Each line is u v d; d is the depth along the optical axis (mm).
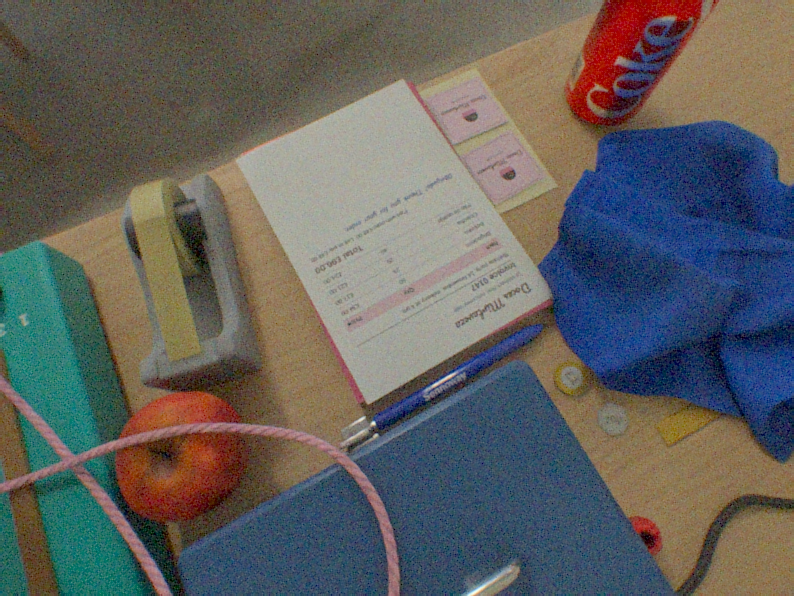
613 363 289
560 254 340
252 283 342
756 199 313
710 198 353
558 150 370
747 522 288
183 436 244
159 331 299
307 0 1469
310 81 1375
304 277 326
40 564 241
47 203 1271
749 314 309
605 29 305
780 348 309
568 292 333
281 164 354
